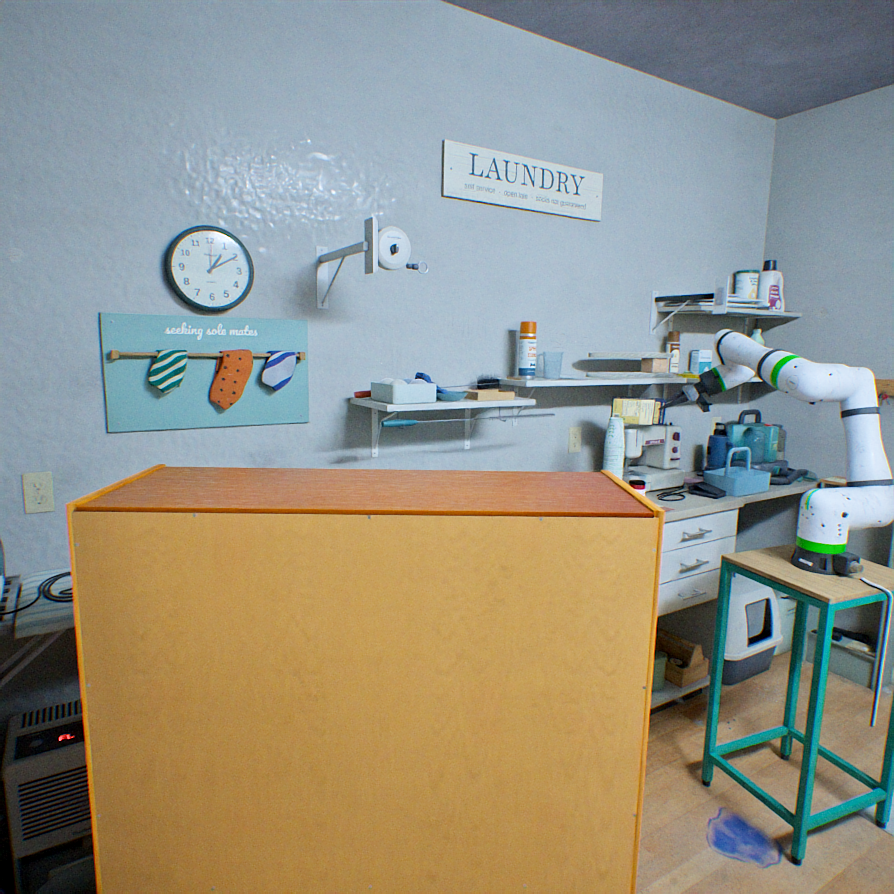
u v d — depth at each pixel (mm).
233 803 1001
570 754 1003
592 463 2836
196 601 944
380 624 958
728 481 2674
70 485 1759
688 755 2350
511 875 1036
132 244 1752
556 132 2460
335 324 2099
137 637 951
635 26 2273
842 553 1884
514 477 1176
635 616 967
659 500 2505
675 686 2644
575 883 1042
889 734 1963
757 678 2911
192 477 1123
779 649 3122
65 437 1735
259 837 1012
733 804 2102
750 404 3393
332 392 2129
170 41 1728
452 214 2271
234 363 1888
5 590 1551
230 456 1980
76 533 922
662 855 1884
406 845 1022
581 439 2777
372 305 2159
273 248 1956
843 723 2572
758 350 2172
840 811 1894
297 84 1921
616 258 2728
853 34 2300
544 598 958
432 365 2320
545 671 978
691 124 2850
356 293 2122
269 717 978
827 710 2663
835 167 2942
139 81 1704
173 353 1798
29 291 1644
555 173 2467
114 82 1674
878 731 2522
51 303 1673
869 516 1896
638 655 978
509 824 1020
